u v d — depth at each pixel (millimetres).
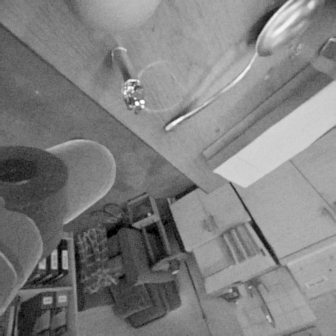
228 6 226
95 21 156
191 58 258
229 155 373
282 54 296
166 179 1882
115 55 213
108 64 233
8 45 806
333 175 1508
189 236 1863
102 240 2103
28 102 992
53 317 1671
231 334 1933
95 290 2037
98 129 1235
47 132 1145
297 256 1427
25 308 1577
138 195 1941
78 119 1143
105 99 264
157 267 1901
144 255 2046
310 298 1351
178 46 242
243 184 471
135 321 2153
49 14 185
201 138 382
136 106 190
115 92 261
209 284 1650
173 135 353
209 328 1909
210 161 396
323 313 1690
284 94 340
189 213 1949
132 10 152
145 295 2087
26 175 51
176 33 230
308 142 414
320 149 1615
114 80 249
